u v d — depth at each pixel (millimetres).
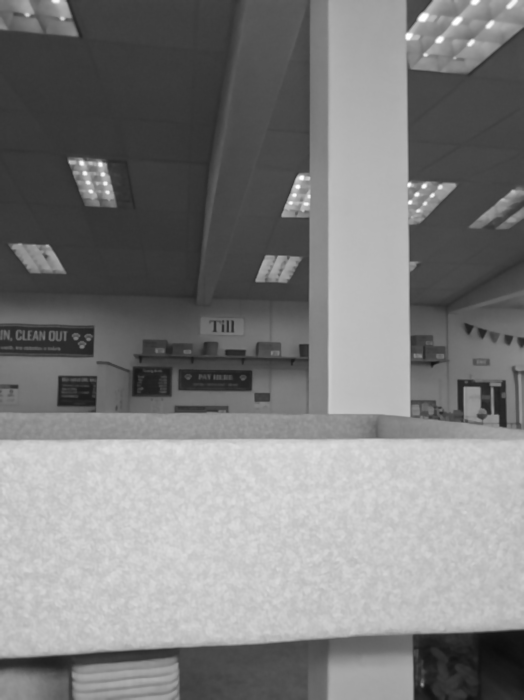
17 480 358
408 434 758
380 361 1026
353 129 1052
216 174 4137
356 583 384
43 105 4091
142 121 4369
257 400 9892
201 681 3572
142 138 4783
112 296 9661
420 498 396
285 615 376
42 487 359
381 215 1047
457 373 10481
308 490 385
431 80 3491
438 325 10496
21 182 5844
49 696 583
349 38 1064
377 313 1032
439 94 3699
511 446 413
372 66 1067
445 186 6235
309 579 380
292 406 9979
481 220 6878
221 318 7485
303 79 3533
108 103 4011
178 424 852
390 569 389
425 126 4303
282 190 6068
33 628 353
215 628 370
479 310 10640
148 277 8815
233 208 4658
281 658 3891
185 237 7291
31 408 9334
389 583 388
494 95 3692
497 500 404
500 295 8762
